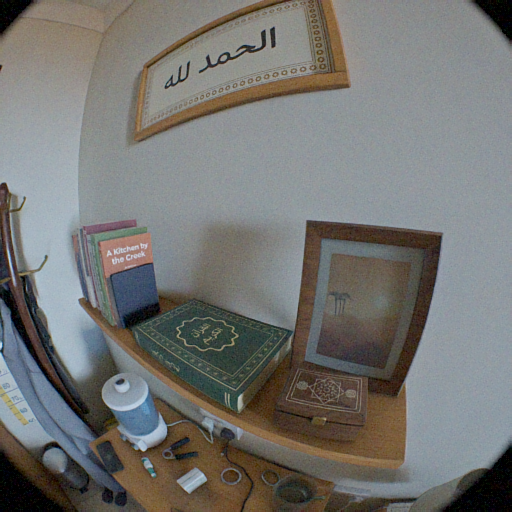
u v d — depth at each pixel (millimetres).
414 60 182
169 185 468
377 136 250
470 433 174
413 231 201
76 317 872
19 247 588
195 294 486
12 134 451
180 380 270
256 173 356
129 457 422
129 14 502
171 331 339
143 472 377
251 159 356
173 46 372
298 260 347
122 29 532
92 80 698
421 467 236
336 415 159
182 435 585
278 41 269
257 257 384
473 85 140
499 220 168
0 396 322
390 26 178
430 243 191
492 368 173
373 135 252
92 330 957
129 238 403
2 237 377
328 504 433
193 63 364
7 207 350
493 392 161
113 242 370
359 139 264
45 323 698
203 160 407
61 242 799
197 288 478
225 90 340
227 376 244
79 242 423
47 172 679
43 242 708
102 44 646
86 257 411
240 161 367
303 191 322
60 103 630
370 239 234
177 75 391
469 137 173
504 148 139
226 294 437
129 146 539
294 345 290
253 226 377
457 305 221
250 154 355
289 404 181
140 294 425
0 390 338
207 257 445
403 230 207
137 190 541
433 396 243
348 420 153
